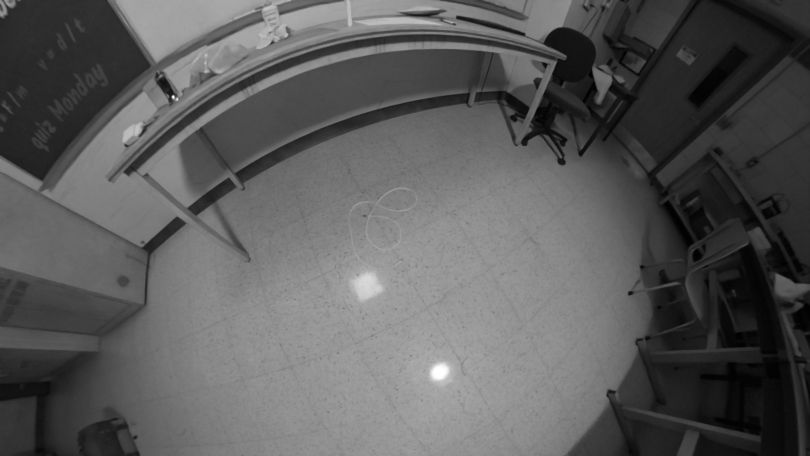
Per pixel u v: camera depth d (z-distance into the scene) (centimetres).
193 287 71.8
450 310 74.5
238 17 31.0
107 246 39.0
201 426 35.9
